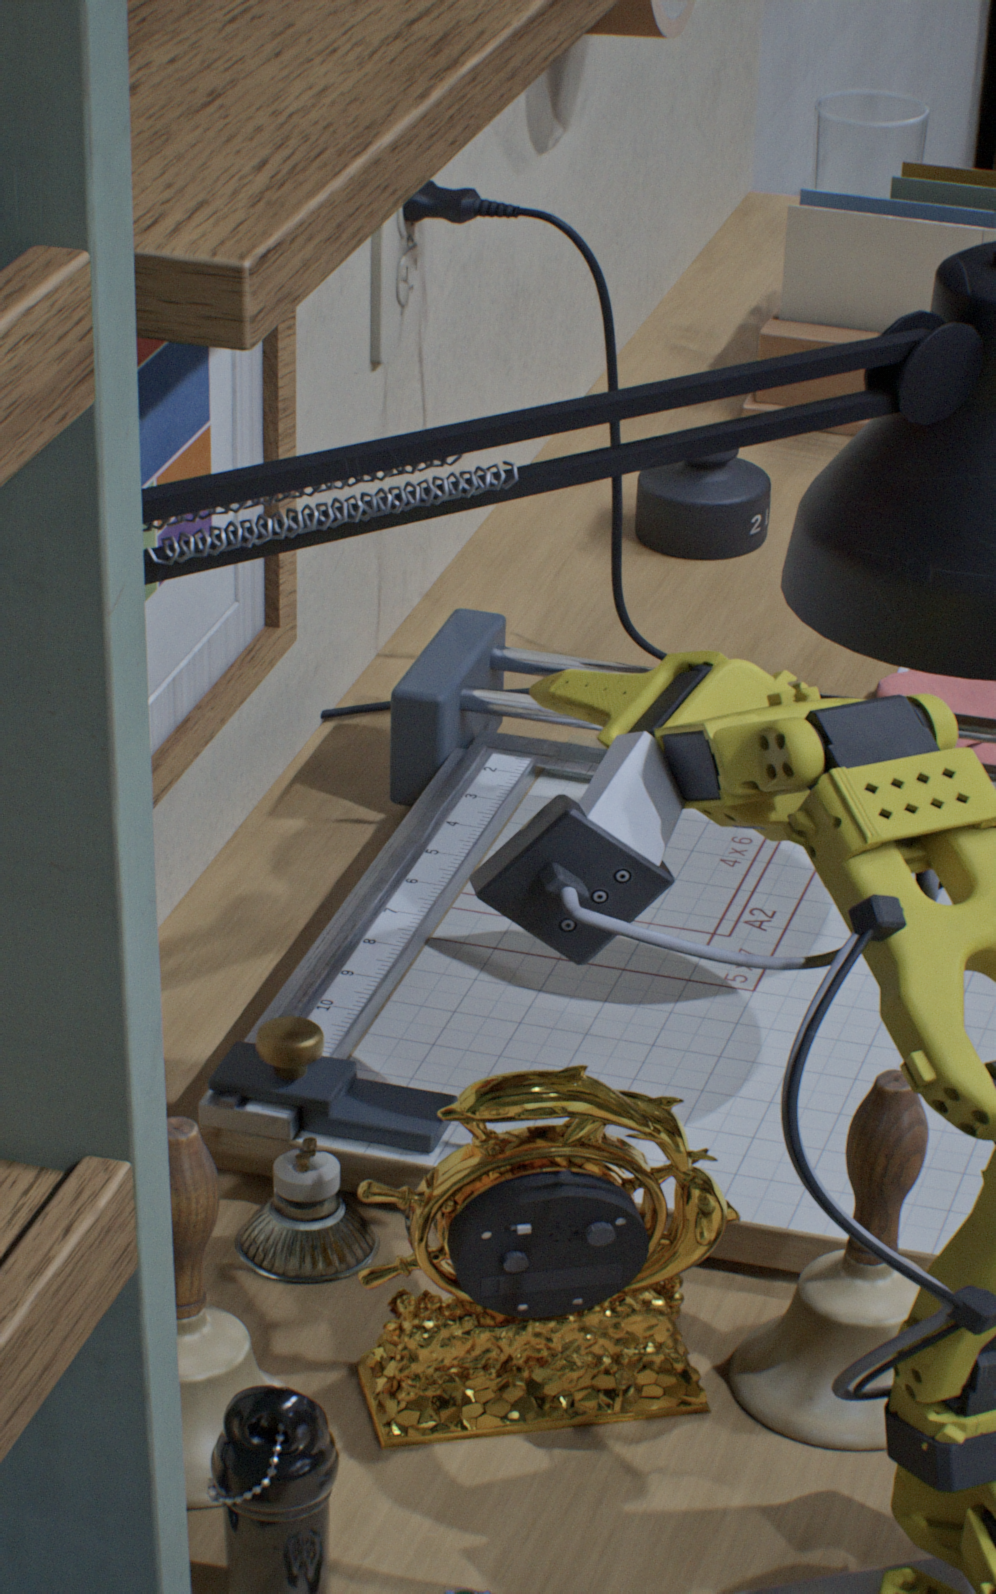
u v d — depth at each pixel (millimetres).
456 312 1732
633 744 1123
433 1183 1192
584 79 1858
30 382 668
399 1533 1191
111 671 743
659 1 1730
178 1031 1450
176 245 728
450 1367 1228
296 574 1528
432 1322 1222
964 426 1229
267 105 804
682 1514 1202
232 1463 1096
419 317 1658
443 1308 1224
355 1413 1246
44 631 741
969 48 3204
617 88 1925
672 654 1170
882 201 1936
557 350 1927
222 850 1573
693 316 2109
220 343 734
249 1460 1095
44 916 788
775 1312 1300
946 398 1212
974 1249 1033
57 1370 805
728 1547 1188
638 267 2058
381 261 1588
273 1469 1091
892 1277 1228
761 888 1502
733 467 1834
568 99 1837
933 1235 1296
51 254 679
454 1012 1417
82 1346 870
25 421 670
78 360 687
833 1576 1161
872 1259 1218
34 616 739
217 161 771
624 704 1166
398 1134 1332
